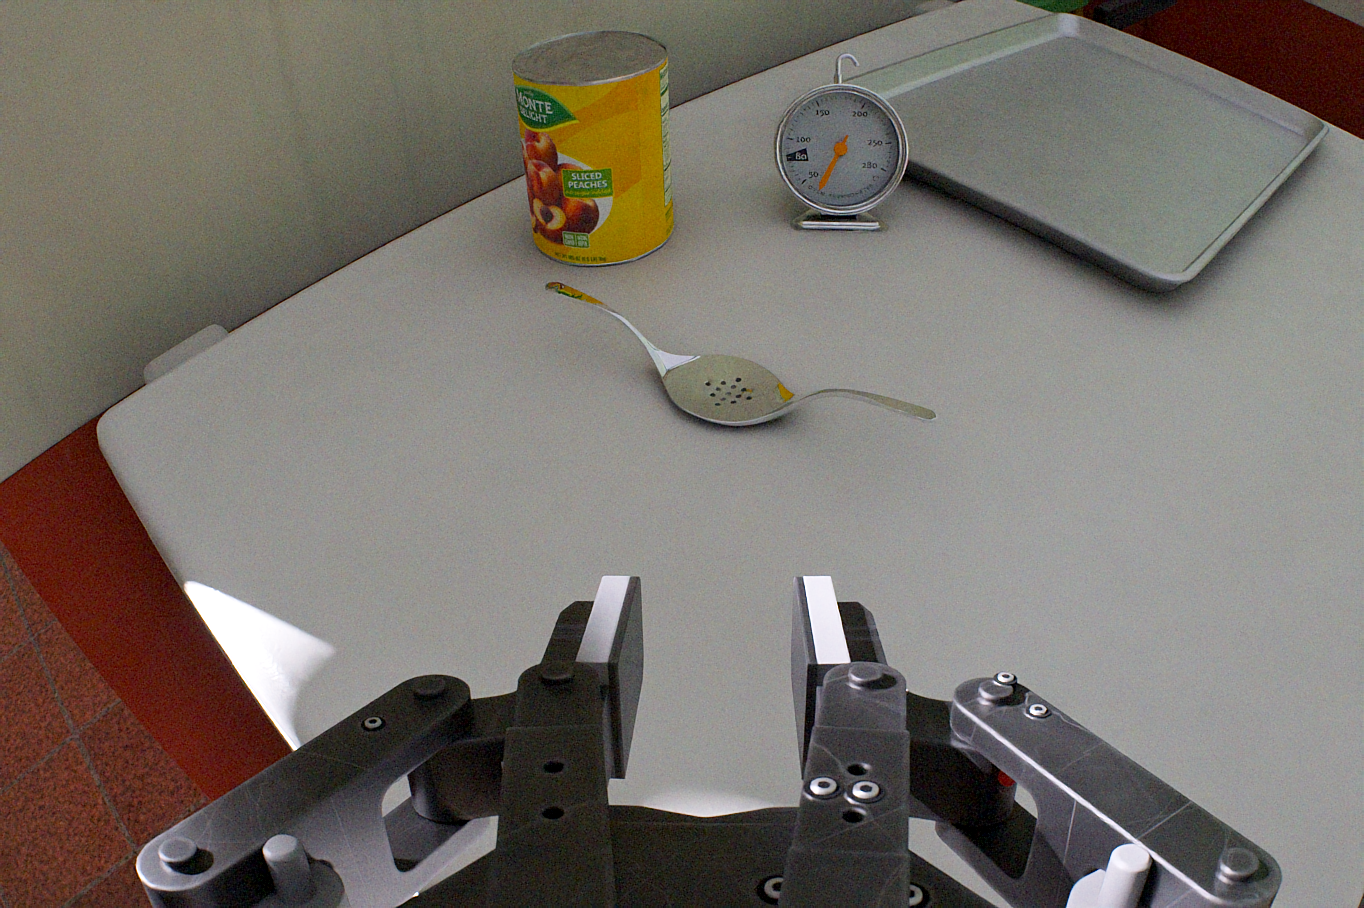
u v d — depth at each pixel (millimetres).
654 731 285
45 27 349
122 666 572
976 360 413
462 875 93
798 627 161
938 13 788
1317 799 249
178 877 85
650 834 101
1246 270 477
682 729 285
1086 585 321
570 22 623
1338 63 1286
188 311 508
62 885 990
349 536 343
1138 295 453
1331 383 404
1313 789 252
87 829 1061
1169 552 330
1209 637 301
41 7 341
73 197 412
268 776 106
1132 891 89
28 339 426
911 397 395
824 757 106
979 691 126
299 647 306
